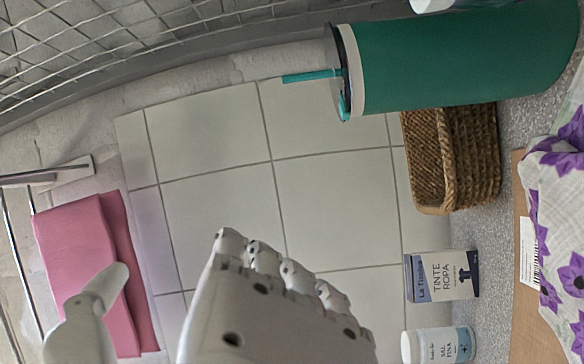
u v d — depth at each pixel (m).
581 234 0.207
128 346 0.671
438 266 0.486
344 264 0.627
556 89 0.240
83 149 0.627
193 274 0.682
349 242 0.610
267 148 0.574
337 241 0.614
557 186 0.209
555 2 0.211
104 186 0.651
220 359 0.100
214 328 0.109
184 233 0.655
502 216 0.374
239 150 0.583
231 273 0.135
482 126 0.337
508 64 0.229
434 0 0.175
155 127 0.588
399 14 0.420
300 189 0.591
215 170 0.603
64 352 0.115
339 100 0.296
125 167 0.624
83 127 0.610
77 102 0.592
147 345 0.679
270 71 0.525
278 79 0.523
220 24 0.503
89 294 0.147
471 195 0.371
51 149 0.635
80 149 0.628
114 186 0.648
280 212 0.612
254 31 0.469
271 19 0.437
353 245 0.611
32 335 0.812
